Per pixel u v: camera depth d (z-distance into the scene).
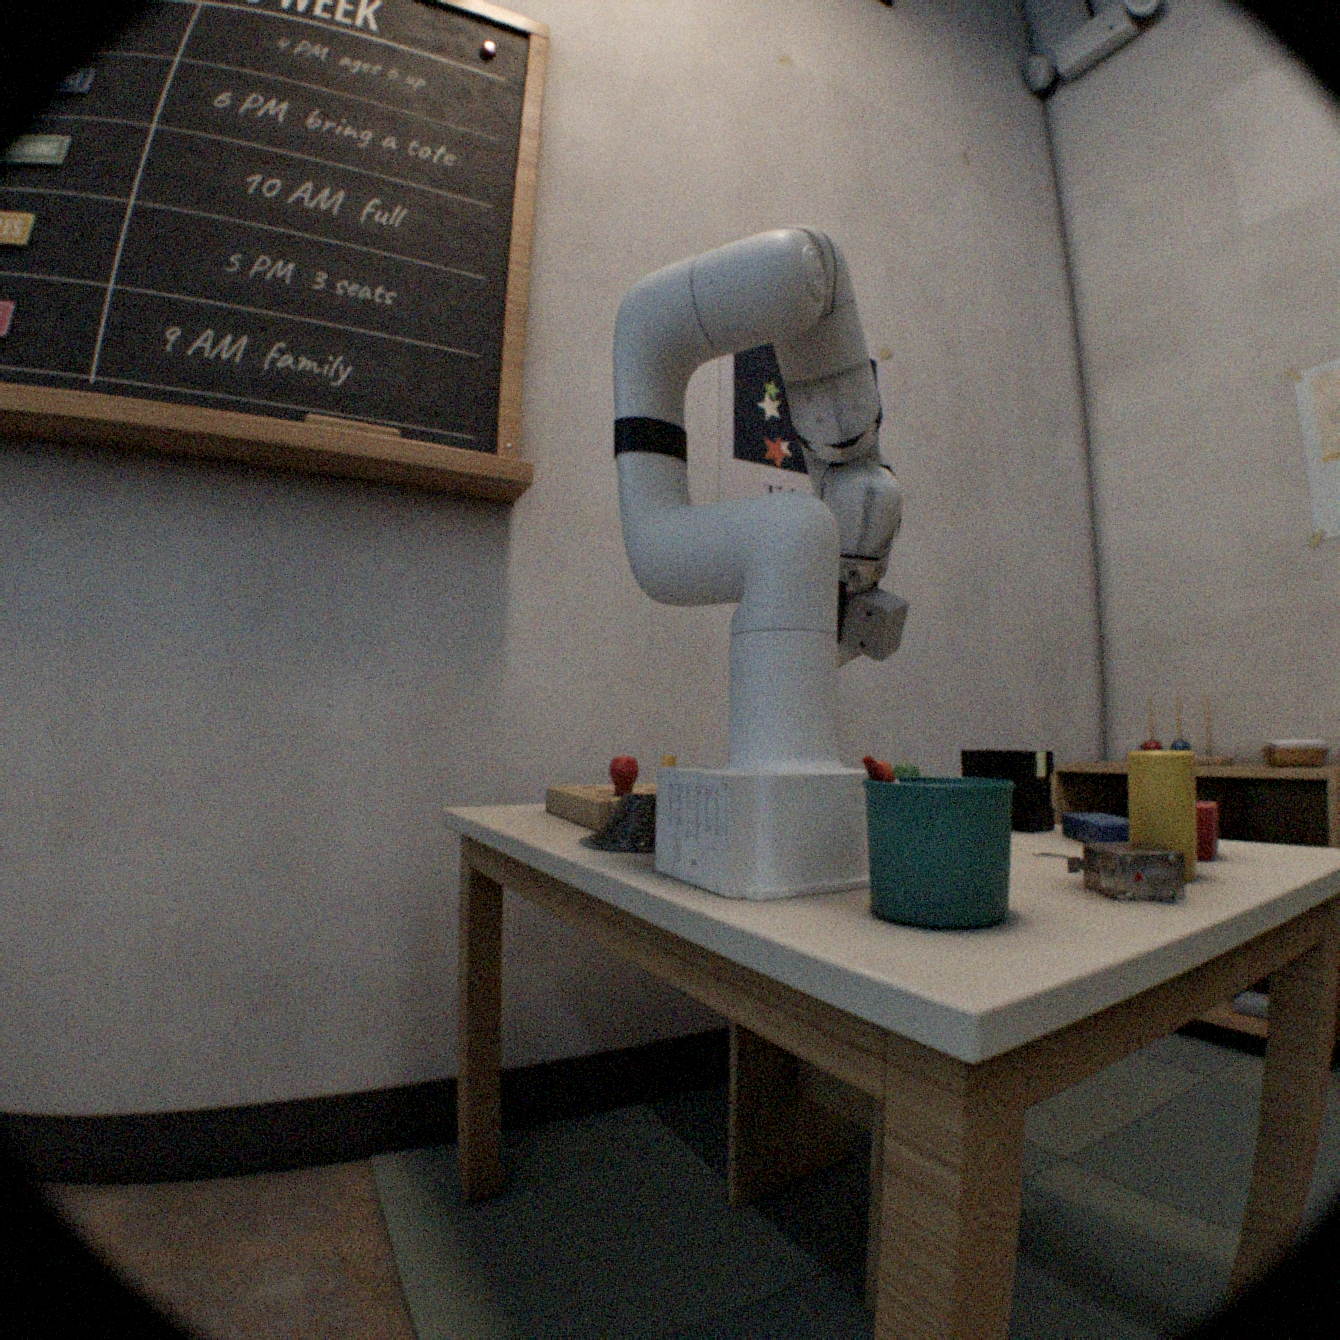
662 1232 0.821
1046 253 1.935
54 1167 0.756
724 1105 1.149
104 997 0.826
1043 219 1.951
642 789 0.892
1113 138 1.844
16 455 0.828
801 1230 0.824
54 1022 0.793
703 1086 1.209
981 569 1.661
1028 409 1.808
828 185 1.548
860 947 0.347
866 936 0.366
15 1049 0.763
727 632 1.317
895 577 1.528
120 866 0.853
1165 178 1.716
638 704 1.220
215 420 0.859
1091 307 1.919
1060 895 0.453
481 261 1.137
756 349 1.405
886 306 1.594
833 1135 0.968
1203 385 1.646
